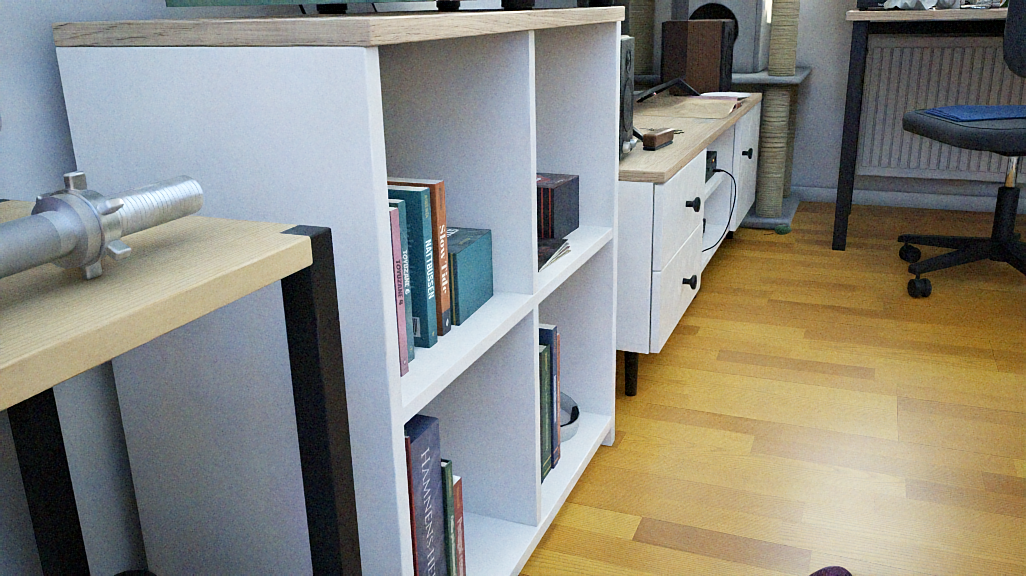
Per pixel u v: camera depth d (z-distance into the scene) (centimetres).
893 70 310.5
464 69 107.2
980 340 202.5
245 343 83.6
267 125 75.2
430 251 93.8
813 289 240.3
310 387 66.2
